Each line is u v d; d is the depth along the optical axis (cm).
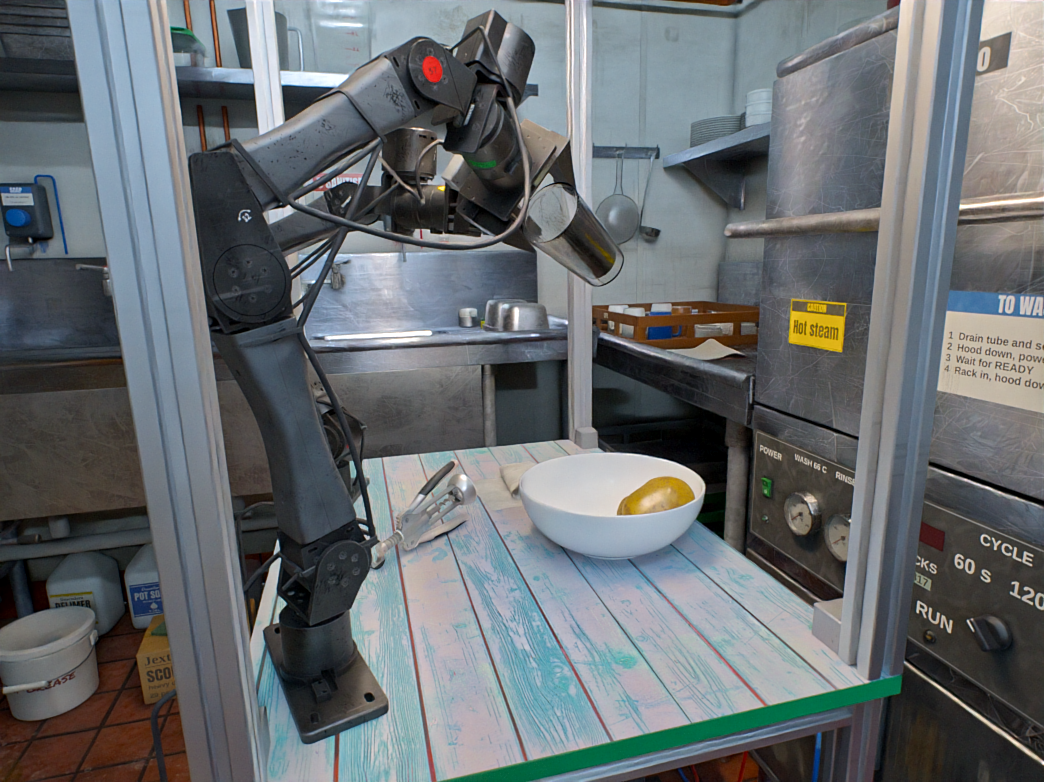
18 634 164.9
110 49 34.3
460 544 88.3
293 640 57.5
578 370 131.3
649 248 242.4
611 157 230.7
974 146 70.7
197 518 39.6
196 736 42.5
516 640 65.8
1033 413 66.7
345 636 59.7
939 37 46.6
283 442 52.9
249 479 156.7
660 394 256.5
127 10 33.4
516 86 63.4
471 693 57.9
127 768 146.3
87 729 159.4
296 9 196.2
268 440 55.4
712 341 178.5
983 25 68.7
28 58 157.6
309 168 50.8
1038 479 66.7
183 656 41.1
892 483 54.1
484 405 172.1
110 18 34.0
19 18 161.7
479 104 62.3
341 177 208.8
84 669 168.1
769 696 56.7
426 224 88.6
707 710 55.1
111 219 35.1
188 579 40.9
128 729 158.7
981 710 75.2
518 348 167.5
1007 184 67.5
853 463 92.1
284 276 50.0
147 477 38.4
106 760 148.8
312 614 56.0
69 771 145.8
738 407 118.6
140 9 33.6
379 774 48.9
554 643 65.1
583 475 98.1
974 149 70.7
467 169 74.9
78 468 146.2
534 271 227.3
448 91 57.8
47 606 212.4
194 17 189.8
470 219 74.4
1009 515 70.1
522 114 220.2
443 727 53.7
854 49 86.1
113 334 196.8
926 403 53.3
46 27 163.5
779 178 103.0
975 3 46.7
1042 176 64.0
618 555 78.4
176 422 39.0
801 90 96.5
